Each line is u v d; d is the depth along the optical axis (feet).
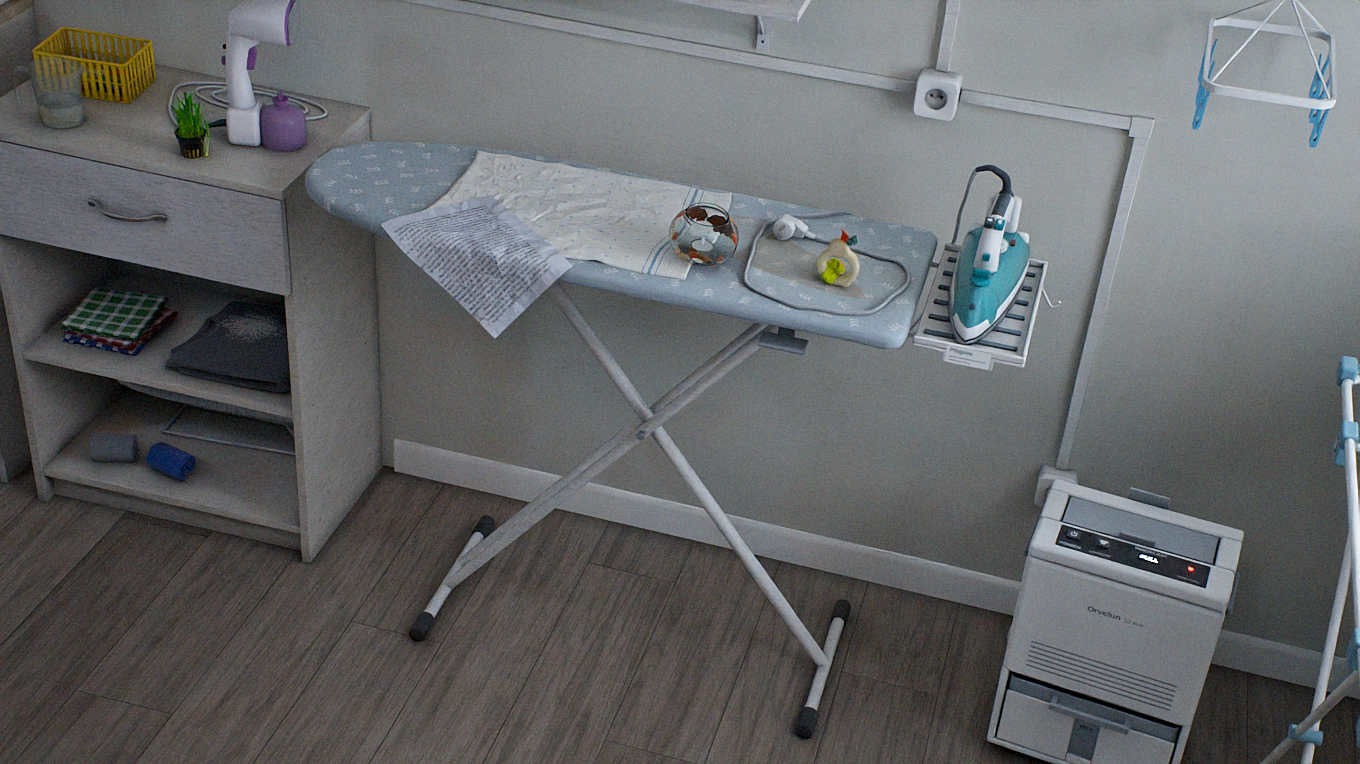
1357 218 9.982
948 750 10.946
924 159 10.495
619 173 10.568
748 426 11.878
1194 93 9.854
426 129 11.351
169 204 10.643
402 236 9.817
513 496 12.737
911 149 10.484
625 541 12.420
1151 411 10.969
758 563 11.121
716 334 11.558
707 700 11.156
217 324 12.003
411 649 11.369
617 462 12.357
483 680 11.175
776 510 12.189
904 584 12.167
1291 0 8.856
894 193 10.665
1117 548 10.027
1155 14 9.687
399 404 12.629
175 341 11.920
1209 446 10.988
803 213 10.304
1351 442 8.505
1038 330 10.886
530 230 9.885
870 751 10.889
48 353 11.701
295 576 11.889
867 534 12.079
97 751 10.511
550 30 10.736
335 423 11.906
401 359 12.406
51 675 11.004
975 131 10.315
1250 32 9.604
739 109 10.658
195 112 10.509
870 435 11.641
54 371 12.116
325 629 11.477
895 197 10.677
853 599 12.067
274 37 10.304
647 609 11.836
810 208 10.362
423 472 12.854
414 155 10.570
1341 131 9.752
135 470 12.276
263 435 12.707
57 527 12.165
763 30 10.276
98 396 12.729
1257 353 10.571
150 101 11.188
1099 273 10.574
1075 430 11.143
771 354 11.521
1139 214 10.310
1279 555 11.264
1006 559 11.865
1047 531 10.116
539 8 10.680
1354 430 8.573
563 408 12.237
